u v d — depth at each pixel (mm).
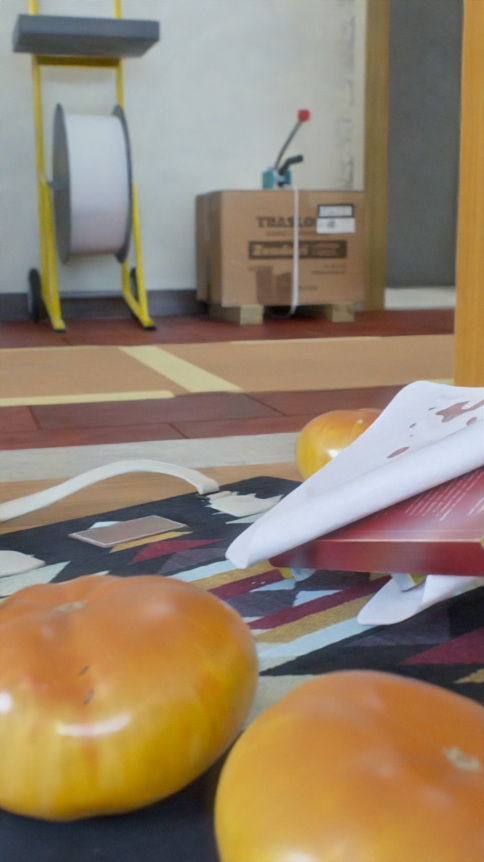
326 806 229
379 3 3009
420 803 227
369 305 3163
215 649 312
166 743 295
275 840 229
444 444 431
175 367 1725
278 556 526
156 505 703
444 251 4803
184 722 297
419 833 220
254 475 932
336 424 660
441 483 439
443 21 4609
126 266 2809
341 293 2762
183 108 2916
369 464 525
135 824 317
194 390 1451
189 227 2980
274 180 2819
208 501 712
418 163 4692
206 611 322
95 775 290
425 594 431
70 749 288
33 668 296
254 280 2688
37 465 984
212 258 2761
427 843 218
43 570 564
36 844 307
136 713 291
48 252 2544
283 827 230
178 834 311
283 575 544
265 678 423
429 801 227
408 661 438
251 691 323
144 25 2459
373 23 3014
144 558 584
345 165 3077
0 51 2757
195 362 1802
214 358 1862
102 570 564
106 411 1299
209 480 714
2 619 321
